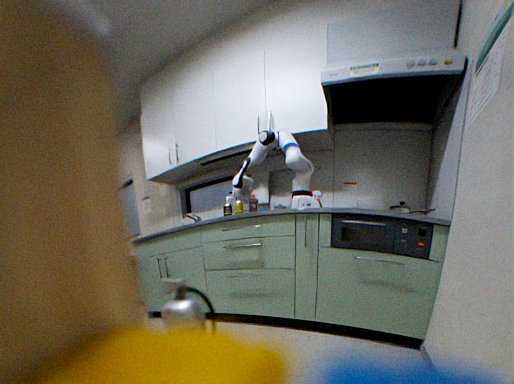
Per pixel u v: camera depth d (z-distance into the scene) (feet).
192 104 3.105
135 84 2.879
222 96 2.877
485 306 1.799
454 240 2.526
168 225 6.633
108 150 0.470
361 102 2.563
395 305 3.899
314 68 2.128
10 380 0.435
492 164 1.270
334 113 2.952
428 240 2.949
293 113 2.845
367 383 0.381
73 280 0.571
